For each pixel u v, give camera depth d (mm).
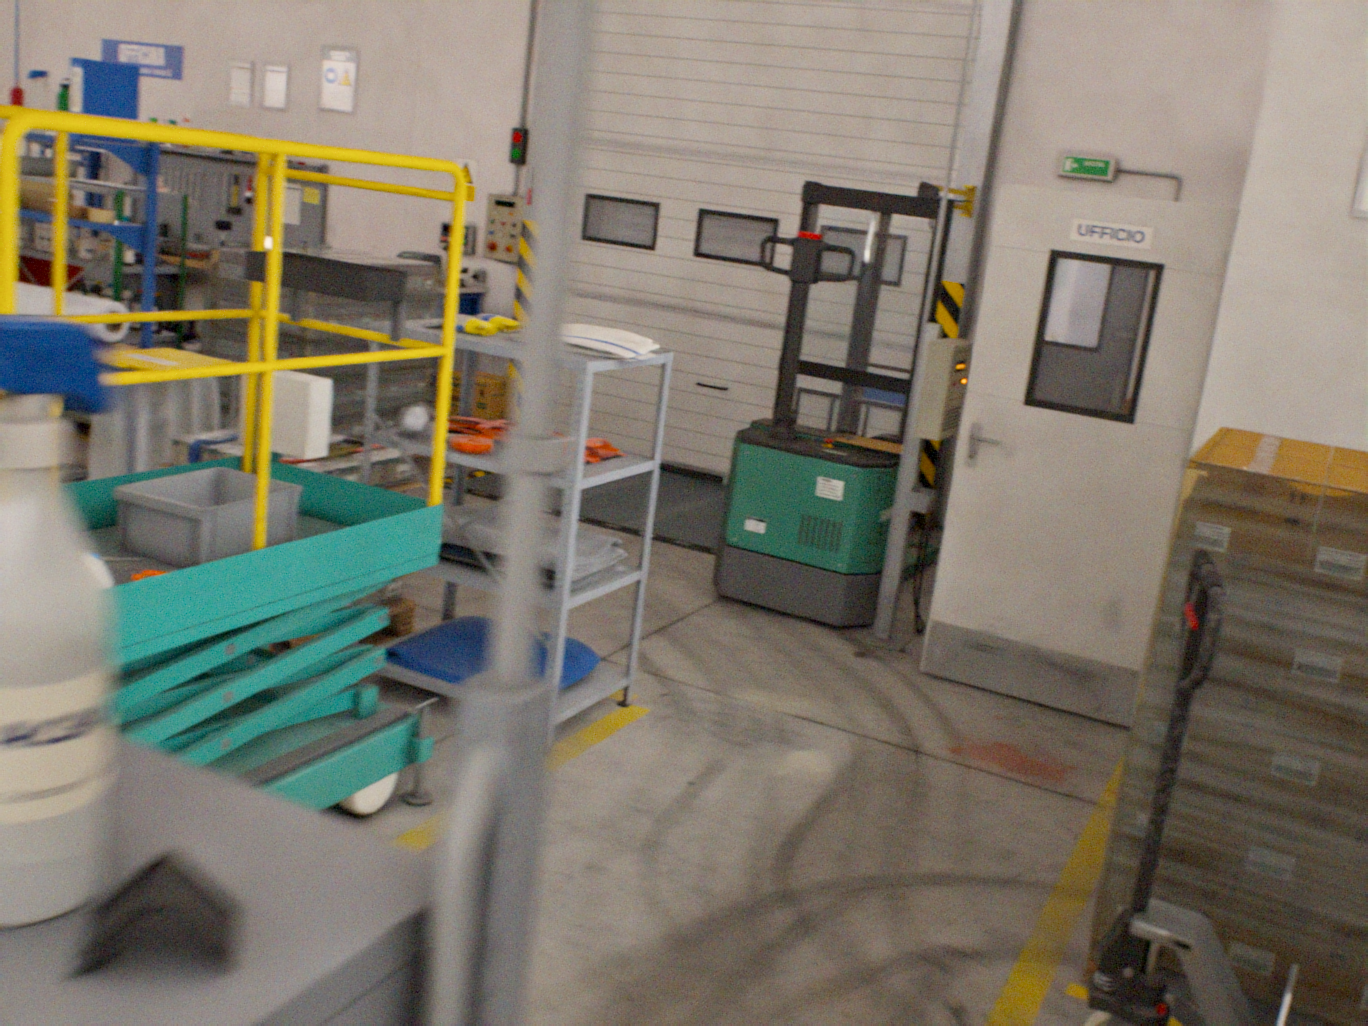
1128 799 3424
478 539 4626
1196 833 3366
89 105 5521
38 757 579
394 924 632
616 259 9188
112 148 5546
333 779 3747
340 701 3938
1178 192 7674
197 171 10768
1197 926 2925
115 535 3739
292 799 3605
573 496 4327
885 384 6406
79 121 2610
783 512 6223
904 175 8308
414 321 4728
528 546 620
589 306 9261
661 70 8915
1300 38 4589
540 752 647
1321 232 4643
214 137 2915
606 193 9151
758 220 8696
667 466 9174
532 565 623
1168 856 3404
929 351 5739
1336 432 4710
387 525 3731
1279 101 4643
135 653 3008
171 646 3101
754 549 6314
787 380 6278
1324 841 3238
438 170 3631
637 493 8424
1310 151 4623
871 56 8295
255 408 4193
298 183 10377
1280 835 3280
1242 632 3254
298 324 4055
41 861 591
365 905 644
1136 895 2951
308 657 3689
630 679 4979
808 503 6163
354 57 10023
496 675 634
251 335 4133
